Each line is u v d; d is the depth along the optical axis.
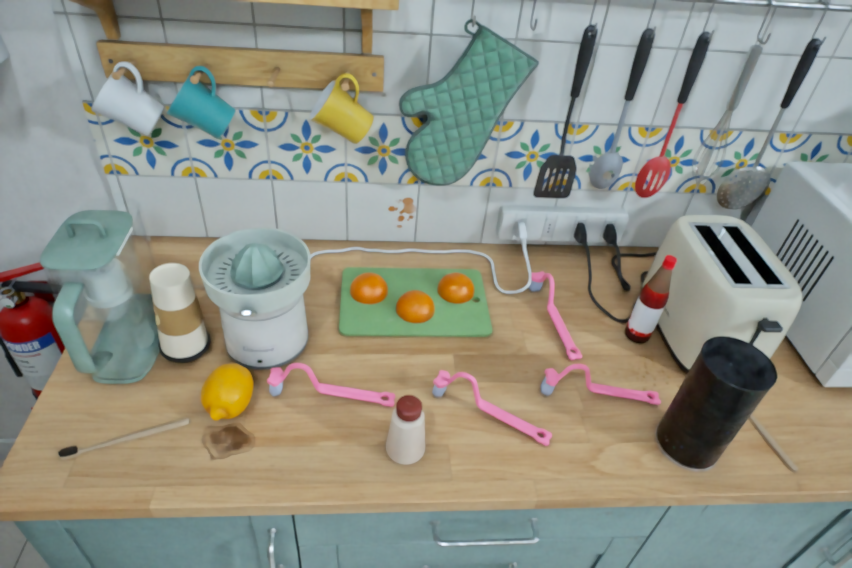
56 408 0.901
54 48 0.986
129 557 0.940
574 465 0.894
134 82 1.022
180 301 0.905
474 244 1.304
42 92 1.033
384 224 1.255
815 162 1.142
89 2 0.858
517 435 0.928
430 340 1.071
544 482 0.869
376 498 0.829
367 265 1.220
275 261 0.916
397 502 0.828
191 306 0.927
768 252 1.035
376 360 1.024
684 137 1.161
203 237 1.249
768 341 0.984
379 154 1.143
